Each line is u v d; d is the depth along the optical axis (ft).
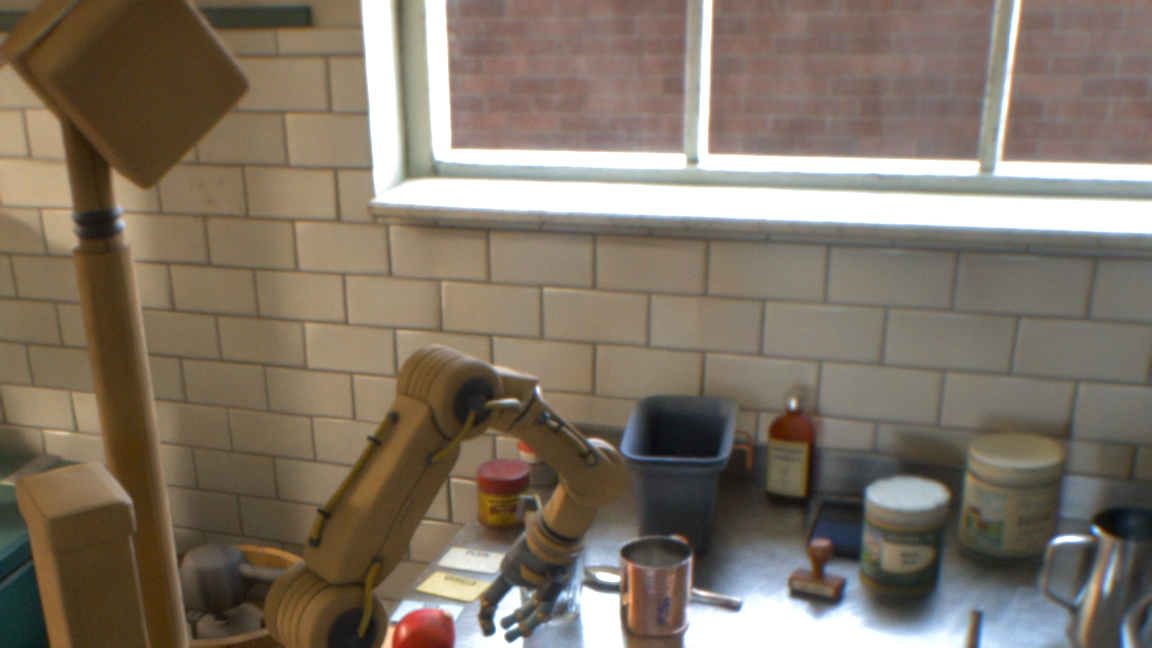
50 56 4.145
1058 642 5.952
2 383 9.247
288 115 7.604
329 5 7.262
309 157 7.657
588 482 5.143
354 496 4.765
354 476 4.779
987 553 6.497
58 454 9.298
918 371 6.812
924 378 6.813
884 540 6.276
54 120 8.225
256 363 8.364
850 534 6.739
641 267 7.156
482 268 7.517
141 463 4.853
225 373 8.479
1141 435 6.520
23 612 8.134
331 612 4.698
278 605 4.843
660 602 6.178
